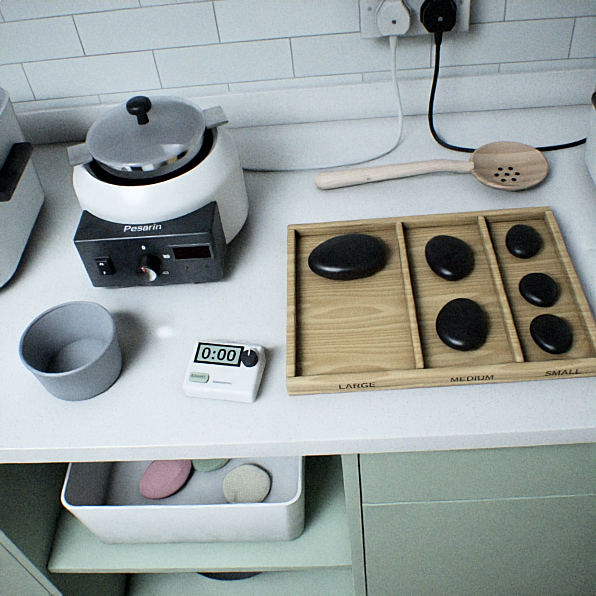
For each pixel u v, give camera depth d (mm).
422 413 715
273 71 1042
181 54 1024
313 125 1090
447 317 763
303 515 1031
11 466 978
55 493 1113
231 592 1379
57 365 801
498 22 977
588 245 854
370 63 1029
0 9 976
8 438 744
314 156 1034
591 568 995
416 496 833
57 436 740
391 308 806
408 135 1047
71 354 810
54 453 738
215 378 747
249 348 760
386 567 994
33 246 959
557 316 773
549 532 905
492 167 966
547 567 992
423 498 837
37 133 1118
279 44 1010
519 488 816
